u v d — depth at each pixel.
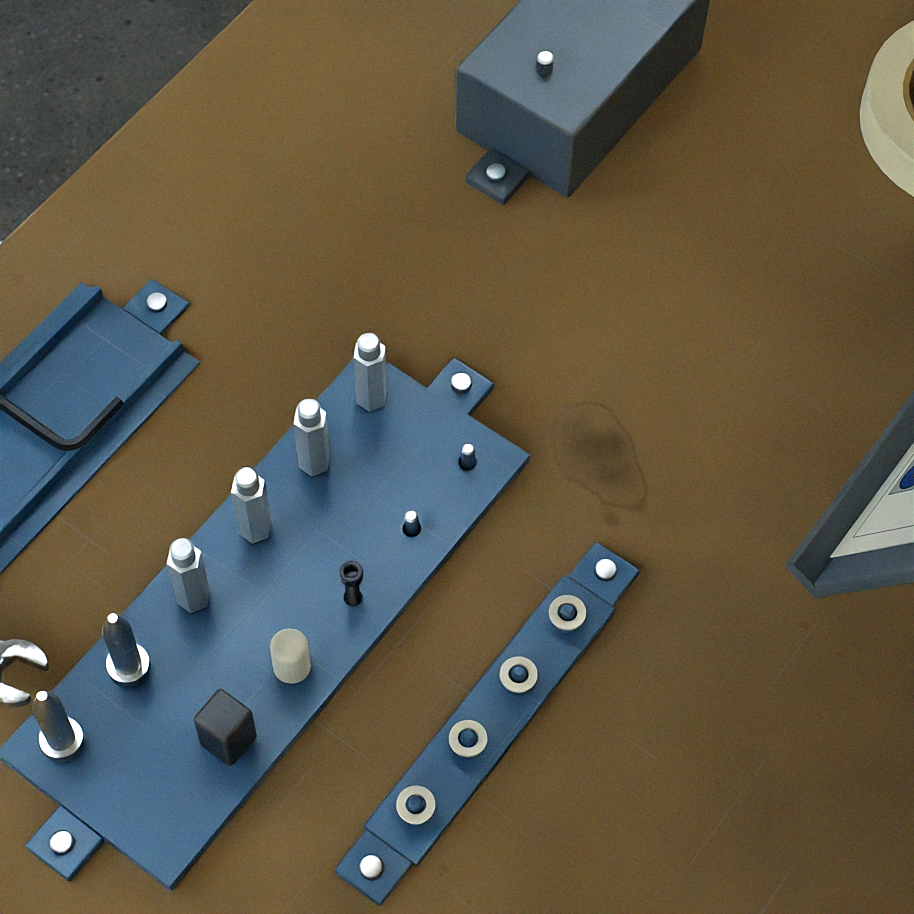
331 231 0.981
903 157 0.979
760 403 0.938
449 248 0.977
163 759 0.844
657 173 1.000
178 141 1.006
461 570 0.895
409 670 0.872
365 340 0.885
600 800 0.845
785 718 0.863
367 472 0.910
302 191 0.992
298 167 0.999
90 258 0.972
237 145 1.005
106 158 1.001
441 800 0.840
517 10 0.984
